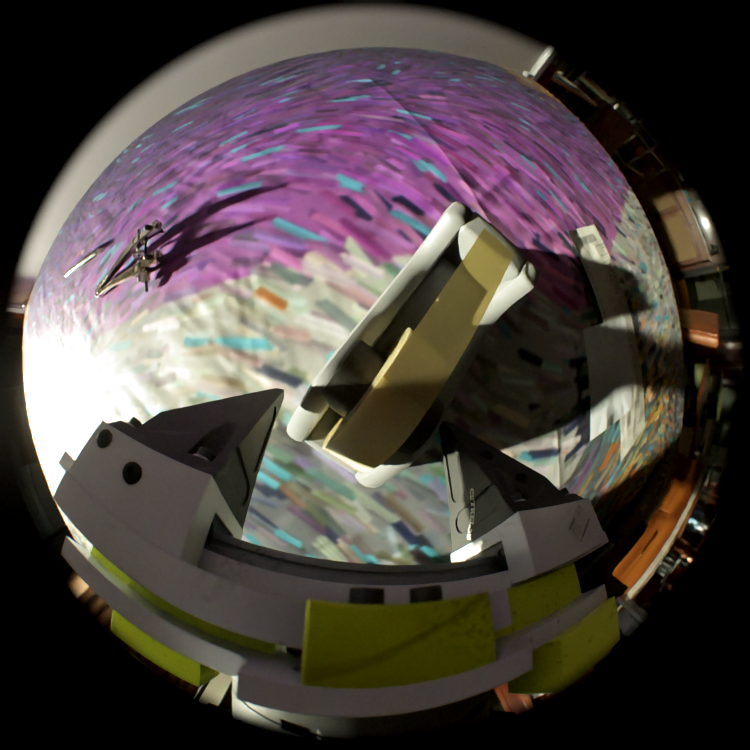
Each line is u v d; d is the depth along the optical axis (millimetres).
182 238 135
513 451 158
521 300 153
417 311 127
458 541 71
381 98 137
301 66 123
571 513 50
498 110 144
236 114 127
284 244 142
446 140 144
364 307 147
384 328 113
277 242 141
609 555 144
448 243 106
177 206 132
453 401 153
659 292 172
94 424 133
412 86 137
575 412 161
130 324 134
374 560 156
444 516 157
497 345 153
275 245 141
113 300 131
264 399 89
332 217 143
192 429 55
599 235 157
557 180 152
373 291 147
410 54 130
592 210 157
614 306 161
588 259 157
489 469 75
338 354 101
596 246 157
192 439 51
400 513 155
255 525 149
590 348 160
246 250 140
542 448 160
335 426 109
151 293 135
